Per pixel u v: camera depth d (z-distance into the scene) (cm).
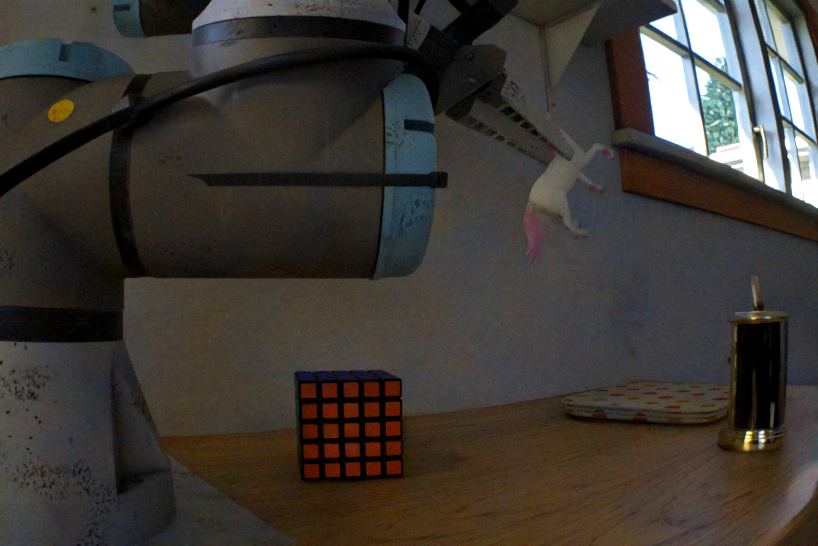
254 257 21.7
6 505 15.5
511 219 72.6
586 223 80.8
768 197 118.8
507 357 70.7
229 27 19.1
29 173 14.5
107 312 21.6
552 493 31.6
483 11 47.5
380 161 20.7
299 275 23.5
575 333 77.9
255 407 53.1
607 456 39.3
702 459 35.2
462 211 68.4
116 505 18.5
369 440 36.2
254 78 19.3
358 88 20.5
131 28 34.9
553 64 78.3
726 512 24.4
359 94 20.5
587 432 48.4
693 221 99.0
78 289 20.0
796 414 44.7
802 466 29.2
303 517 28.2
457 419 58.1
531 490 32.5
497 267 70.8
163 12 34.1
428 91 23.8
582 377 78.3
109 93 19.7
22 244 18.3
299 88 19.5
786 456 32.1
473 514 28.8
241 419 52.2
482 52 45.7
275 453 42.7
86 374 19.6
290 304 55.9
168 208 19.7
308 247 21.7
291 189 20.3
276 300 55.2
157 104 18.7
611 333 82.4
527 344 72.7
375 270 23.4
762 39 138.3
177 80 20.7
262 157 19.9
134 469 21.6
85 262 20.3
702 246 100.3
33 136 18.4
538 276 74.6
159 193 19.5
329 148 20.4
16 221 18.2
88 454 18.3
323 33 19.2
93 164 18.8
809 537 26.2
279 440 47.5
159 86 20.2
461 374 66.7
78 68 19.8
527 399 72.2
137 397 22.5
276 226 20.8
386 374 39.6
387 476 36.8
